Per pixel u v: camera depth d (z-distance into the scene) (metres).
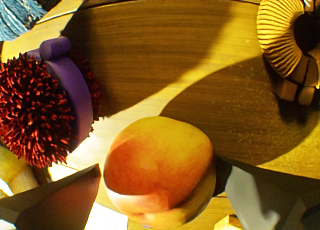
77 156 0.209
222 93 0.135
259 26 0.095
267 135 0.139
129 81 0.149
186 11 0.115
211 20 0.114
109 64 0.147
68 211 0.075
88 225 0.299
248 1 0.101
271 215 0.060
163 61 0.135
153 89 0.147
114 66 0.146
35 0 0.094
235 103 0.136
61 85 0.106
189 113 0.149
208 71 0.131
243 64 0.121
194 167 0.097
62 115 0.102
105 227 0.280
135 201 0.096
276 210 0.057
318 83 0.091
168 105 0.150
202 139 0.112
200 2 0.110
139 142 0.103
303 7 0.074
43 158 0.109
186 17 0.117
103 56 0.145
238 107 0.136
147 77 0.144
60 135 0.107
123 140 0.111
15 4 0.086
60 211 0.069
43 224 0.056
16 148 0.101
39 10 0.106
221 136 0.151
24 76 0.087
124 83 0.151
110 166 0.107
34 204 0.054
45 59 0.101
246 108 0.135
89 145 0.194
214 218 0.201
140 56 0.138
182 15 0.117
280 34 0.087
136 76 0.146
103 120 0.173
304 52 0.102
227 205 0.186
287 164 0.145
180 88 0.142
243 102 0.133
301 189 0.050
